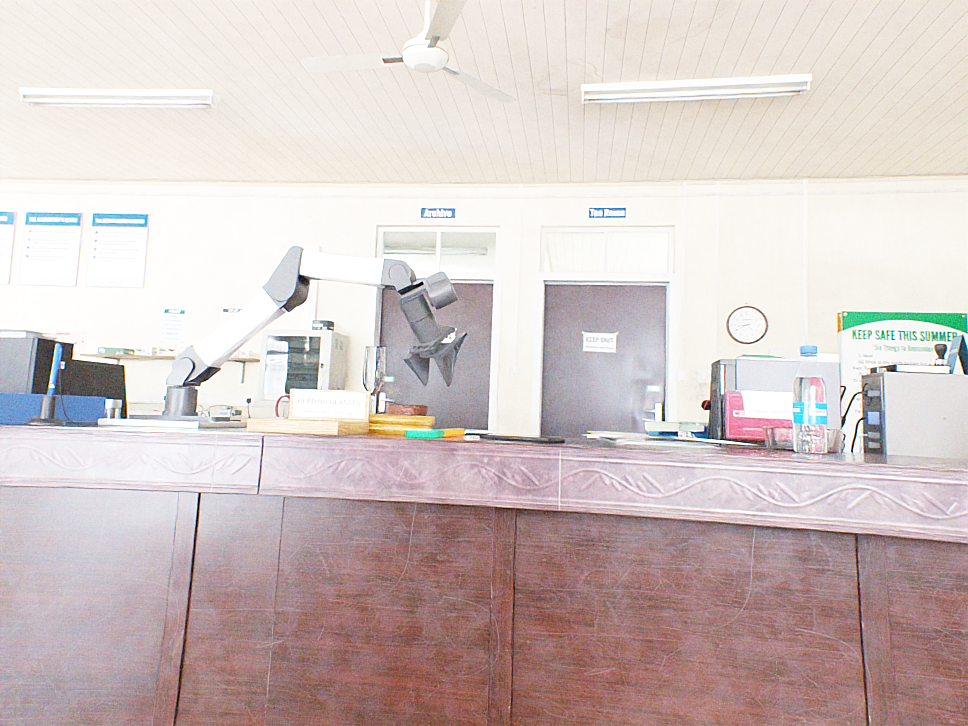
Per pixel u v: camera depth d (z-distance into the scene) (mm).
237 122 5273
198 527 1444
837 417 2007
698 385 5883
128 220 6710
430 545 1380
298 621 1397
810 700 1268
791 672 1276
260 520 1429
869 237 5844
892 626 1264
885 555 1277
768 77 4284
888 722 1245
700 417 5853
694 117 4867
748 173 5886
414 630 1366
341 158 5884
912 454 1981
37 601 1470
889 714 1246
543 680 1326
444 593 1367
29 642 1462
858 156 5481
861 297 5800
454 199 6336
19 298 6768
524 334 6117
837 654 1270
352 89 4645
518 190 6268
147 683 1422
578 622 1329
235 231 6573
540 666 1330
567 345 6216
